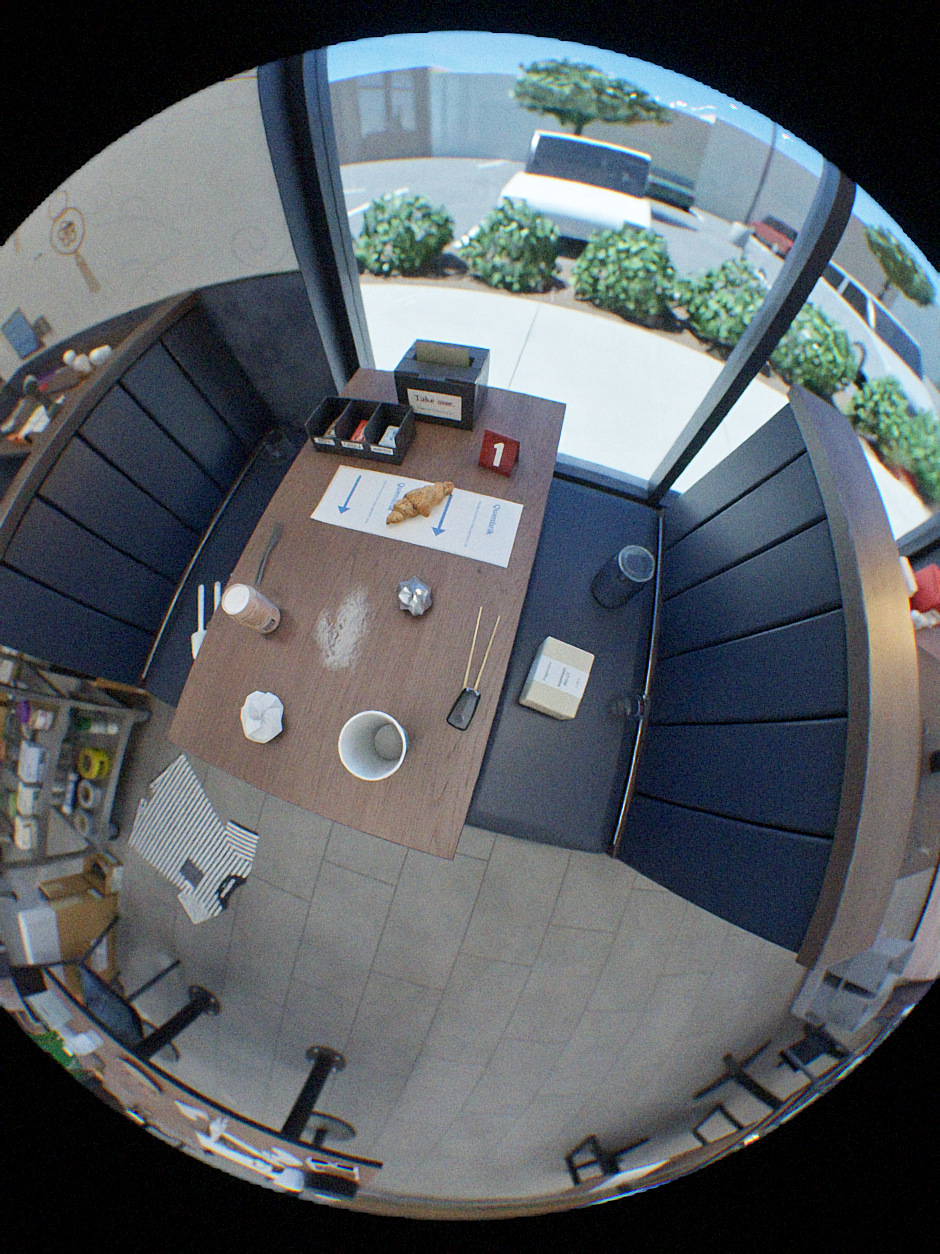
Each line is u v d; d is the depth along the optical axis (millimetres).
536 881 1155
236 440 1068
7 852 946
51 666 797
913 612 622
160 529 885
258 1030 874
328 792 568
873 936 192
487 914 1115
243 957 1007
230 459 1072
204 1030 824
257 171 338
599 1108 707
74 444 543
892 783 270
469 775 581
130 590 828
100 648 756
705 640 748
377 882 1149
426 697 621
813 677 438
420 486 756
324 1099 737
